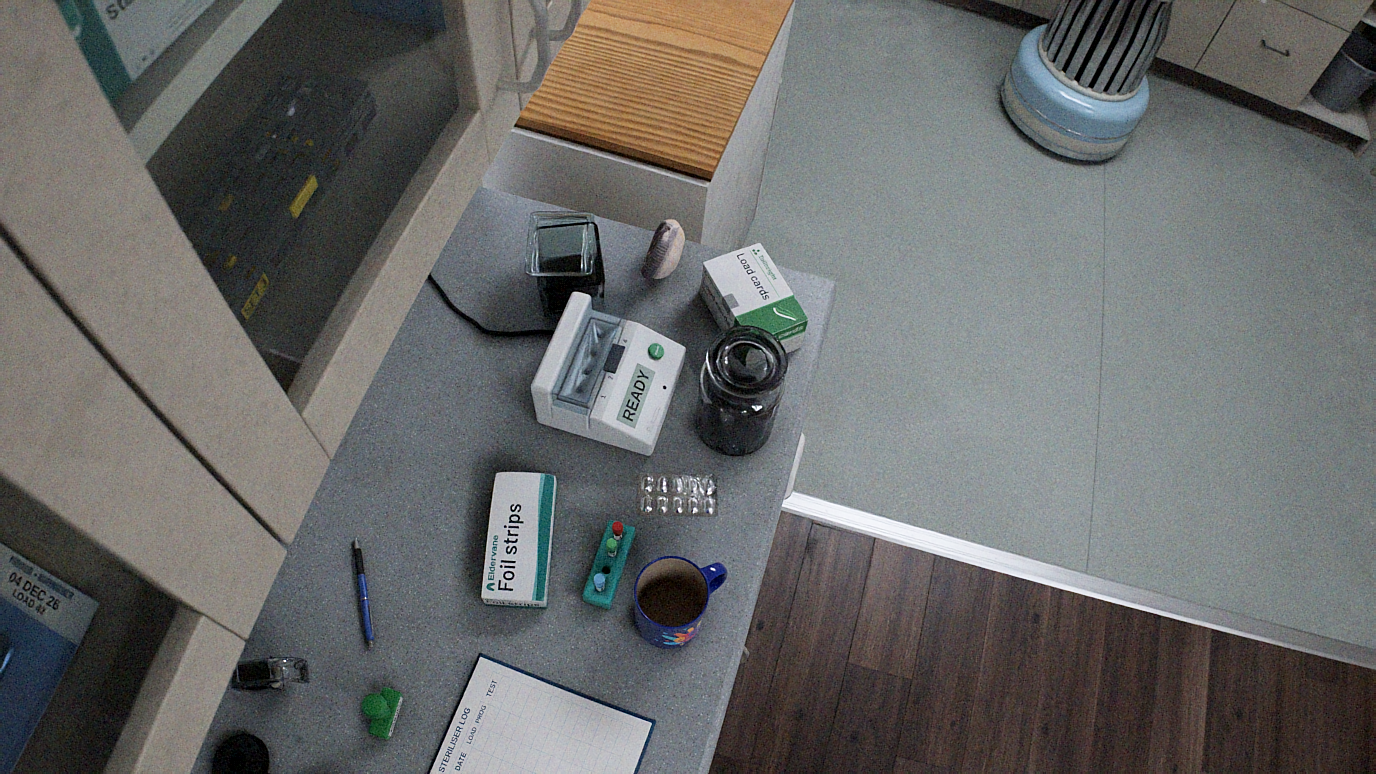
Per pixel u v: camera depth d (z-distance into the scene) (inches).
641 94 62.86
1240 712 74.24
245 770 34.25
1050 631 77.35
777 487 43.83
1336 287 101.86
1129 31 90.92
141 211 10.90
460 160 21.54
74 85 8.94
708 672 39.15
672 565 38.47
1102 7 90.74
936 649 75.94
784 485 44.10
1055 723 73.17
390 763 35.91
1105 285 97.68
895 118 107.82
